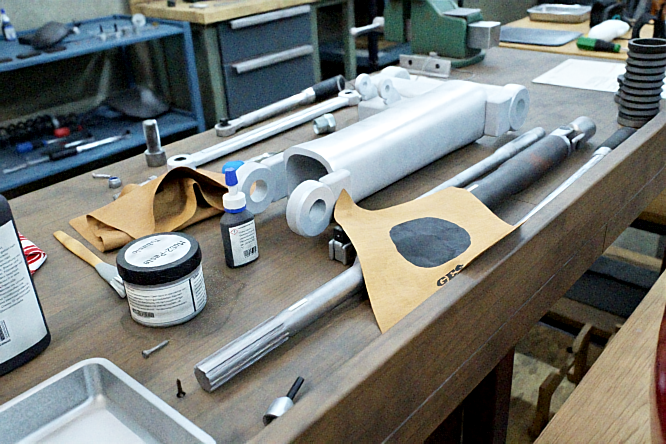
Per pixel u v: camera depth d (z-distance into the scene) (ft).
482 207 2.172
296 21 8.685
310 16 8.942
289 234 2.353
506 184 2.420
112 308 1.974
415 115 2.675
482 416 2.375
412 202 2.387
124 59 8.372
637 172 2.426
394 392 1.404
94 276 2.153
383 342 1.388
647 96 3.100
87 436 1.483
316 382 1.623
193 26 7.815
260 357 1.677
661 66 3.036
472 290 1.572
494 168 2.812
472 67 4.447
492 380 2.271
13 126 7.210
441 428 2.325
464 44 4.417
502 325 1.797
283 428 1.176
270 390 1.605
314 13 8.985
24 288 1.696
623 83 3.165
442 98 2.848
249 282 2.069
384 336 1.407
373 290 1.886
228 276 2.109
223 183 2.655
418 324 1.440
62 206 2.684
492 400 2.309
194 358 1.734
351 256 2.130
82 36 7.142
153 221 2.330
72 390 1.546
